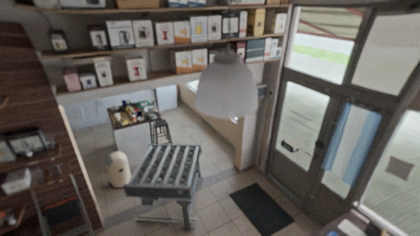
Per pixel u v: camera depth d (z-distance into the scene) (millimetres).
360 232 2304
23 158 2160
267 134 3770
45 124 2253
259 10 2601
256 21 2645
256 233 3173
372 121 2312
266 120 3644
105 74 2094
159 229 3228
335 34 5191
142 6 1998
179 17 2453
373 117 2290
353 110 2446
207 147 4942
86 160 4573
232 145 4915
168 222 3271
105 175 4192
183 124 5828
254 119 3774
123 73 2420
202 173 4225
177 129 5611
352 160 2589
